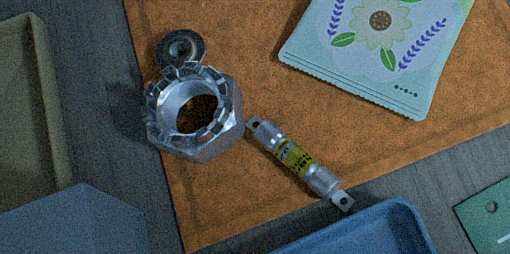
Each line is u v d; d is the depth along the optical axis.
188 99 0.400
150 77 0.407
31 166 0.385
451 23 0.406
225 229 0.370
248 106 0.399
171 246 0.369
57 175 0.368
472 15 0.422
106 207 0.328
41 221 0.305
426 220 0.373
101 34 0.422
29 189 0.380
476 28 0.418
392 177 0.383
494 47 0.413
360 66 0.399
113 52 0.417
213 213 0.373
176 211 0.374
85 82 0.409
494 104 0.398
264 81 0.405
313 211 0.376
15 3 0.432
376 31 0.404
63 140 0.387
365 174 0.381
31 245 0.301
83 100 0.404
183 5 0.427
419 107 0.391
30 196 0.378
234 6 0.427
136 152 0.391
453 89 0.402
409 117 0.389
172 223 0.374
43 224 0.304
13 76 0.408
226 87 0.369
